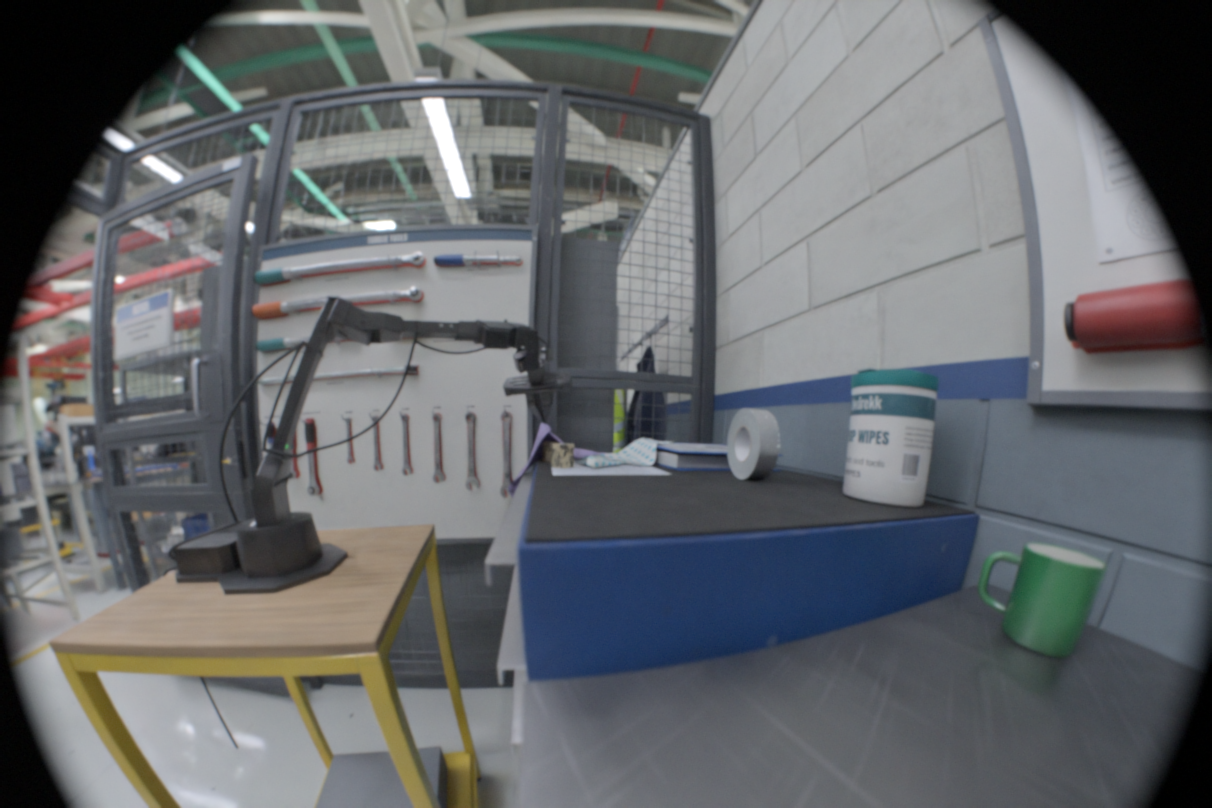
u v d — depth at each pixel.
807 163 0.592
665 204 1.521
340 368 0.906
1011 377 0.306
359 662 0.293
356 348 0.905
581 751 0.171
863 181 0.467
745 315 0.964
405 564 0.493
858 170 0.469
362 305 0.879
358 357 0.913
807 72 0.492
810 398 0.731
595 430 1.295
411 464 1.021
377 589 0.403
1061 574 0.179
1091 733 0.105
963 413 0.384
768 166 0.727
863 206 0.489
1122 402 0.170
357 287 0.862
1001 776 0.109
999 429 0.332
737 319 1.011
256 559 0.364
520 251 0.947
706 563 0.274
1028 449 0.294
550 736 0.181
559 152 0.914
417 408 0.990
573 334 1.203
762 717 0.192
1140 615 0.158
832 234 0.581
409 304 0.913
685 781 0.151
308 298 0.829
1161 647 0.133
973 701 0.167
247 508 0.850
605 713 0.202
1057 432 0.255
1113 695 0.121
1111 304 0.147
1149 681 0.114
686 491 0.461
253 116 0.611
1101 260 0.159
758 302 0.890
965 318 0.356
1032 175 0.196
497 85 0.801
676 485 0.511
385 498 1.023
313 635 0.286
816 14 0.394
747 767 0.156
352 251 0.829
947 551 0.357
